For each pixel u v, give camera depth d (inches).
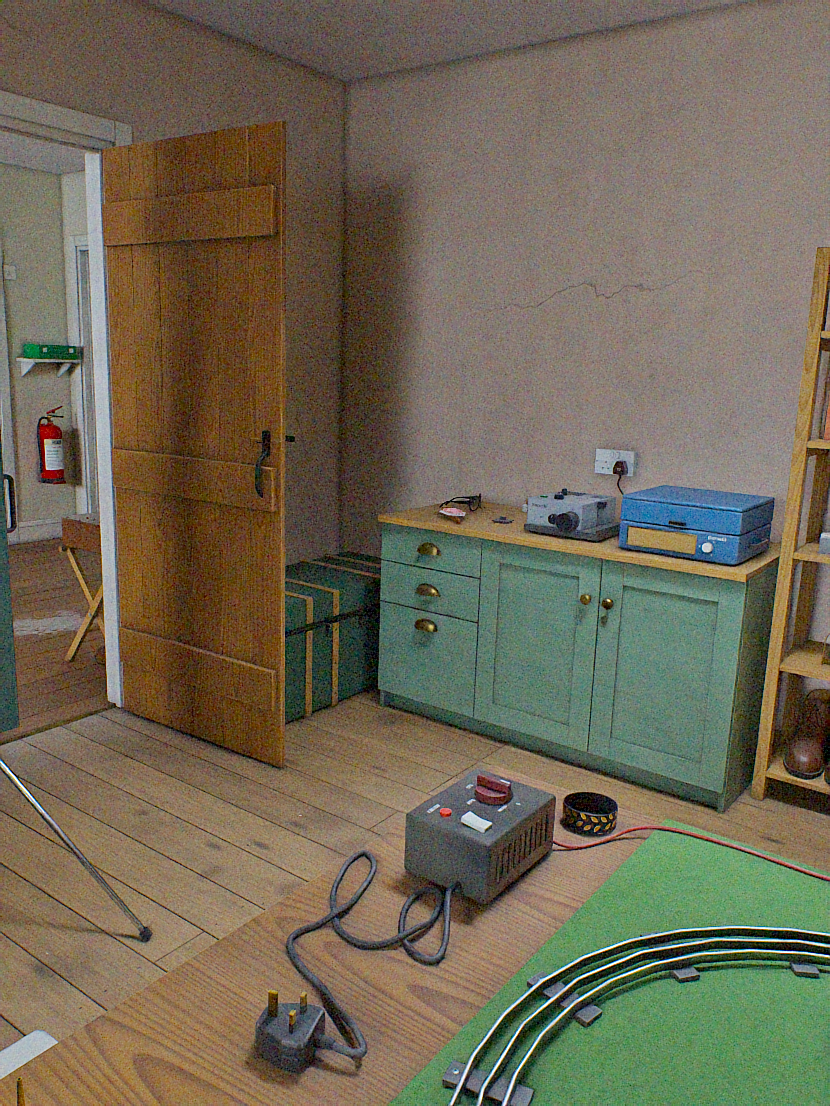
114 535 125.00
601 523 117.60
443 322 142.10
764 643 108.27
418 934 35.25
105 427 122.28
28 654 151.81
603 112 121.73
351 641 134.82
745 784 111.32
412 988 32.21
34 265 229.46
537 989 31.03
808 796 109.93
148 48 116.73
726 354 116.86
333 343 153.42
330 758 116.14
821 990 32.09
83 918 81.92
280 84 135.41
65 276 236.68
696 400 120.08
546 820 40.27
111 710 129.32
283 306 100.72
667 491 110.74
